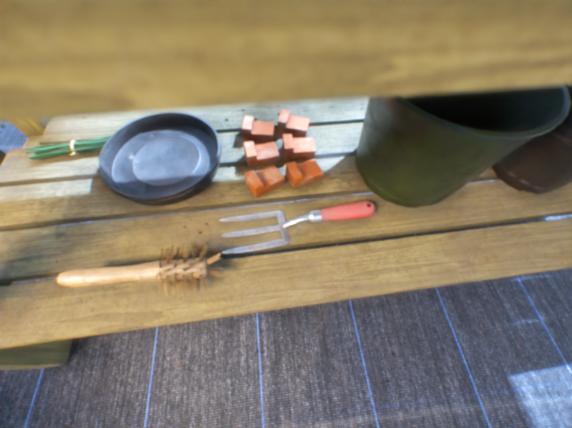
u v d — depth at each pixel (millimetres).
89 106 89
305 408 586
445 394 608
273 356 636
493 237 509
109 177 522
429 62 92
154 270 398
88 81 81
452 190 476
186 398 590
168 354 632
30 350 528
